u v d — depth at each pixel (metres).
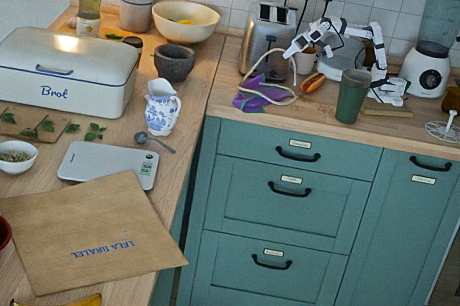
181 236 2.915
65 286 1.267
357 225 2.223
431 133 2.084
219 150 2.132
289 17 2.228
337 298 2.382
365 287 2.356
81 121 1.817
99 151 1.667
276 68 2.199
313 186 2.165
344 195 2.180
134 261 1.357
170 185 1.620
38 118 1.777
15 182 1.532
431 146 2.033
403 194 2.159
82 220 1.443
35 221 1.416
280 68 2.200
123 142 1.757
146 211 1.502
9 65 1.782
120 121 1.850
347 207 2.192
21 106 1.836
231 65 2.306
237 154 2.133
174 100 1.789
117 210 1.488
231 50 2.423
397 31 2.499
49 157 1.642
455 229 2.220
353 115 2.041
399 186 2.145
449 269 2.249
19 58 1.778
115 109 1.830
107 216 1.466
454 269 2.247
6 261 1.306
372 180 2.134
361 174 2.127
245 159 2.140
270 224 2.262
